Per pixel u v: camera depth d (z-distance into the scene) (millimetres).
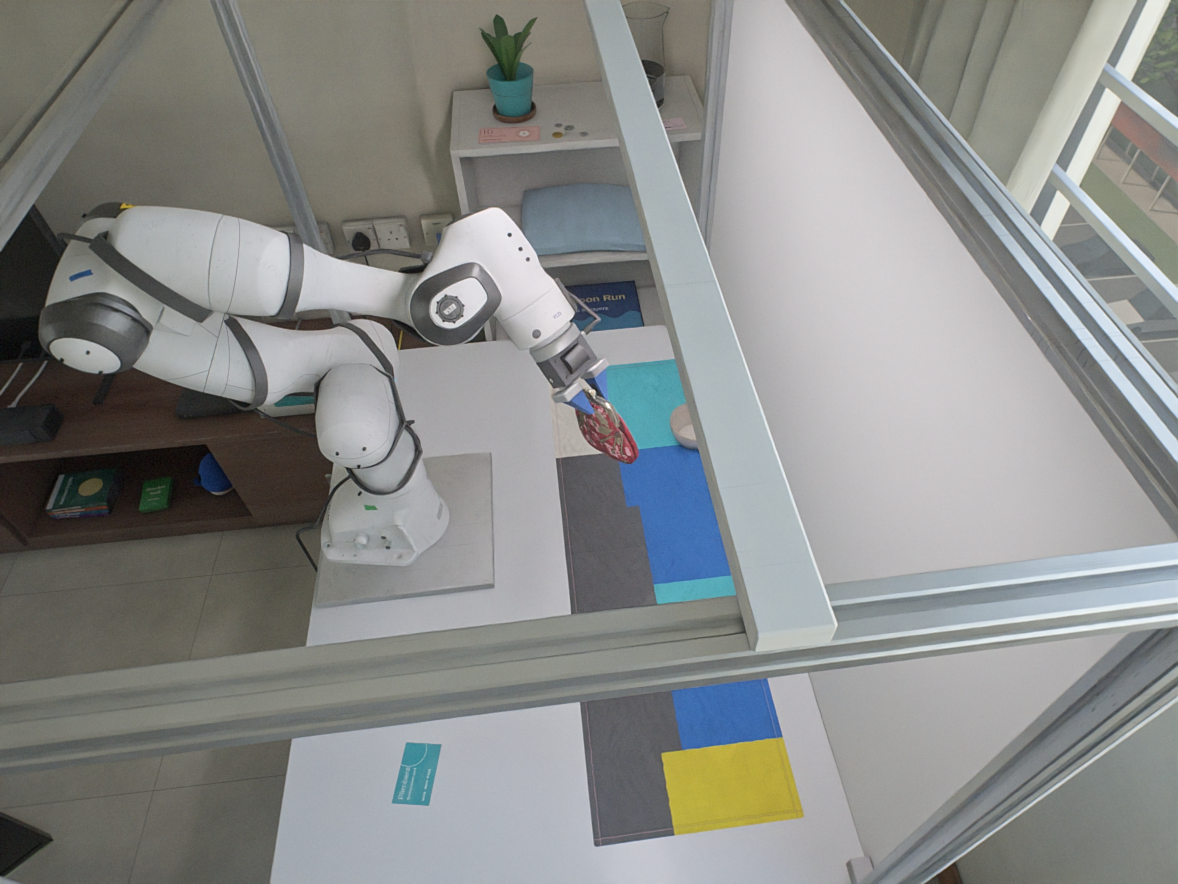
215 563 2234
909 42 1228
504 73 1731
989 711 659
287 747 1880
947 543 701
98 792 1818
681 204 531
